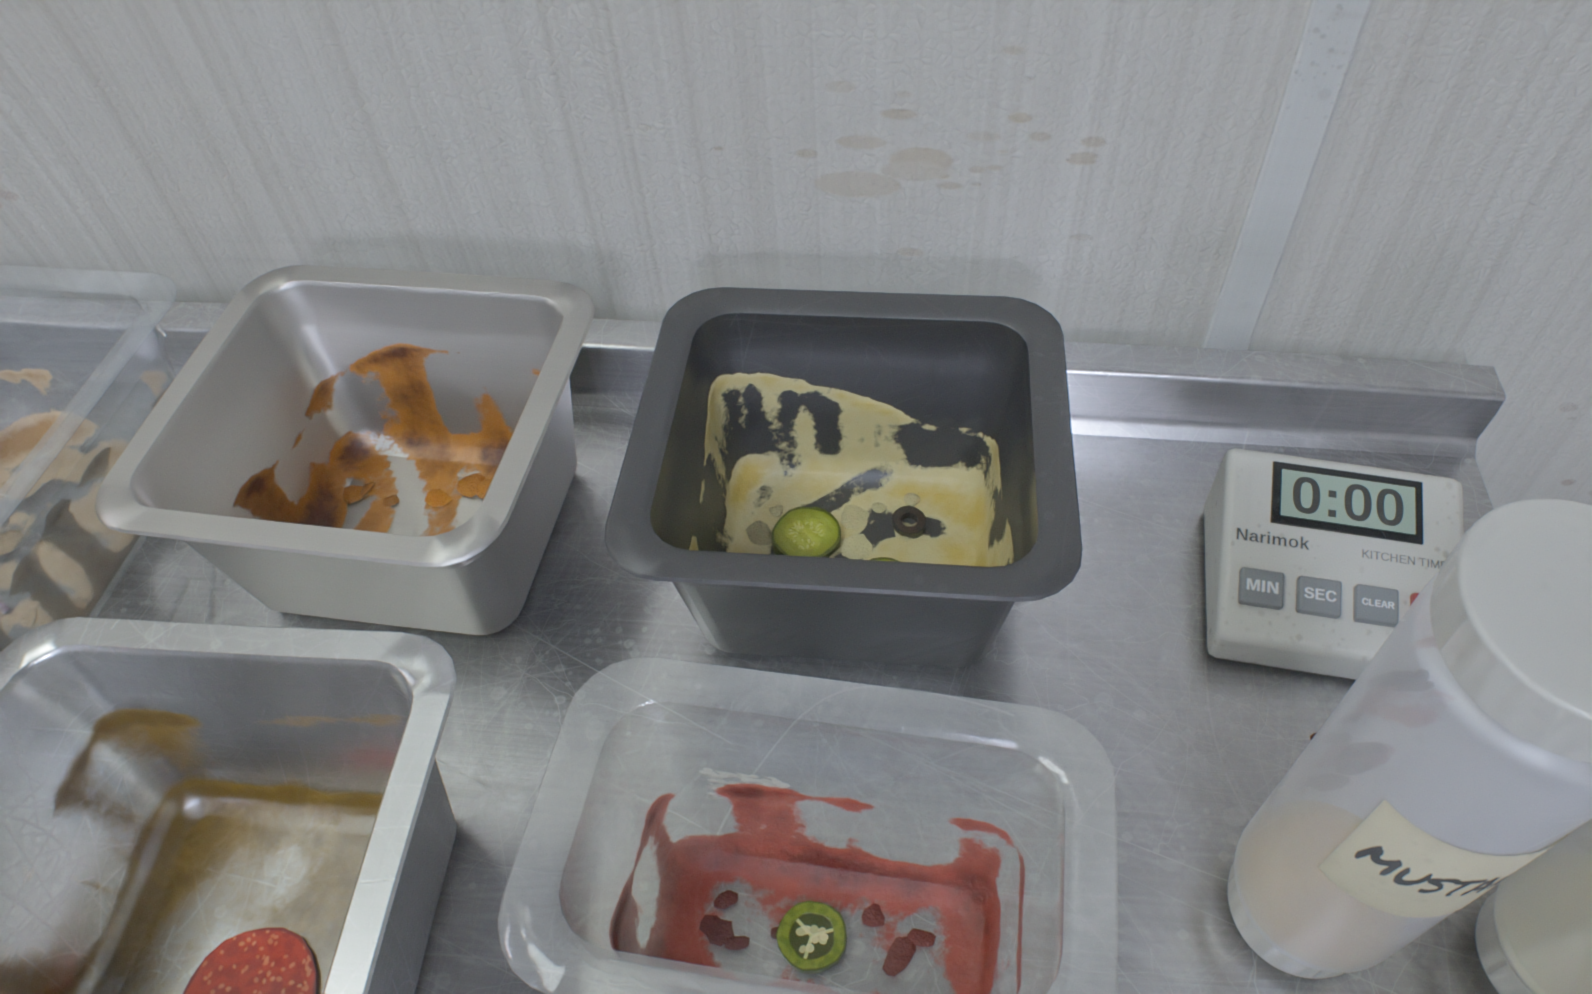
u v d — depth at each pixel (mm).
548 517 486
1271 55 417
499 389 510
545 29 445
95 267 585
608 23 440
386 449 542
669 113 471
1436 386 495
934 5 419
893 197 492
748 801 374
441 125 489
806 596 396
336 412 529
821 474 518
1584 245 465
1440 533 439
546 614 478
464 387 513
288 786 413
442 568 400
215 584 495
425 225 537
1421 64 411
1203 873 392
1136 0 407
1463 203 457
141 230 559
